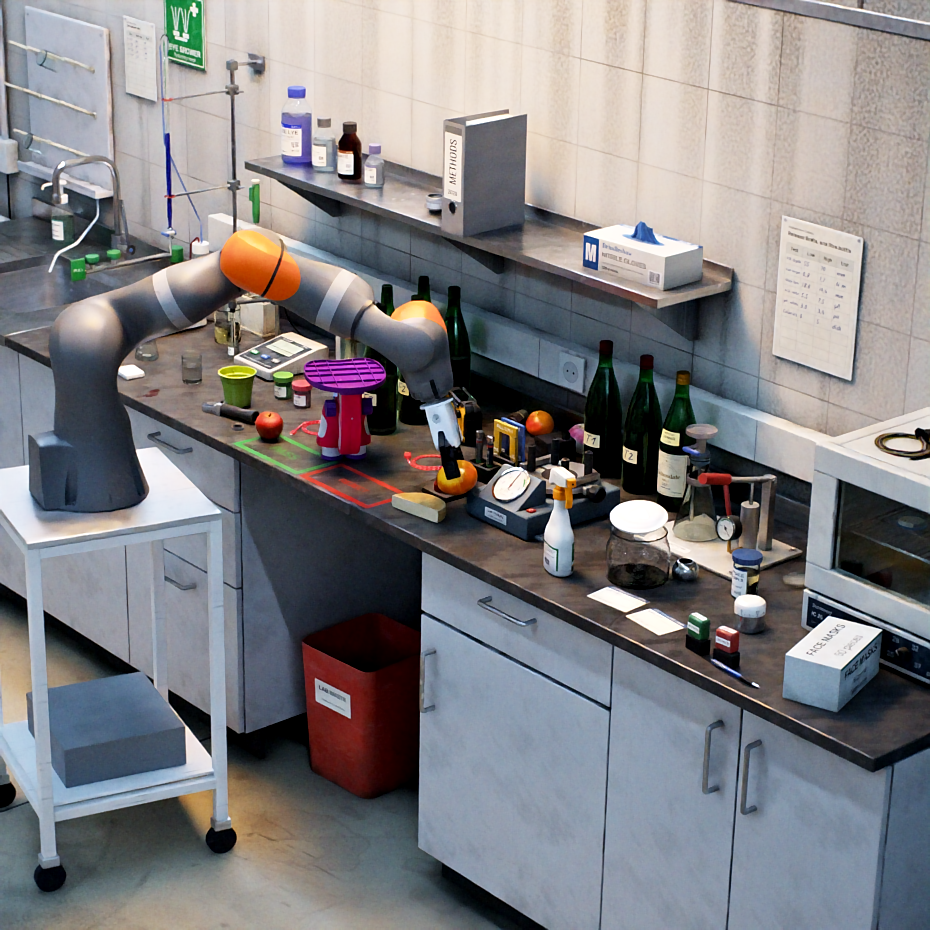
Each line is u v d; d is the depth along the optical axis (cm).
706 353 517.6
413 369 493.9
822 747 418.0
